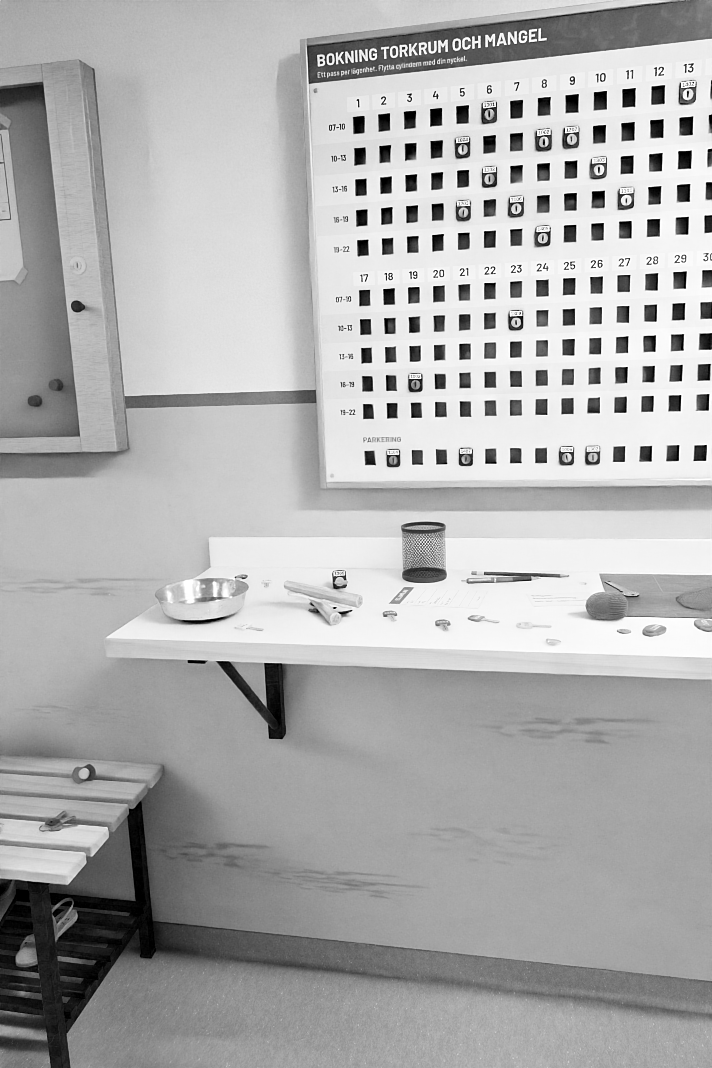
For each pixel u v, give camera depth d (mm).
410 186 1467
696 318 1380
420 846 1729
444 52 1375
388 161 1466
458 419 1492
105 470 1700
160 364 1631
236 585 1399
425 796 1704
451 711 1655
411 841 1731
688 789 1590
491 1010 1687
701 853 1611
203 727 1776
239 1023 1679
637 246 1376
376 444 1531
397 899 1766
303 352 1569
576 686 1593
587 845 1655
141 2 1500
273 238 1537
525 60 1353
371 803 1732
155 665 1769
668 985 1678
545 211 1431
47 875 1427
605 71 1333
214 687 1751
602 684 1582
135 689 1791
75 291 1577
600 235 1421
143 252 1592
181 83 1514
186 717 1779
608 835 1641
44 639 1811
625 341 1447
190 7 1484
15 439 1665
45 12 1538
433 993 1738
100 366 1597
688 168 1374
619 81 1332
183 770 1808
